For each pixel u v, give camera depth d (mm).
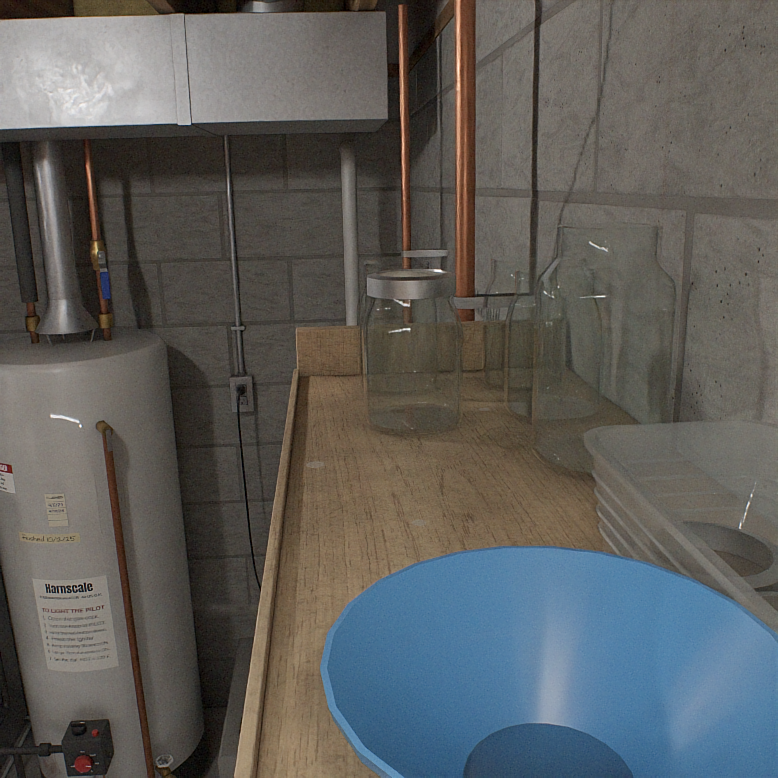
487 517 470
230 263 2400
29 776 2457
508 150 1075
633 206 654
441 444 603
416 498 501
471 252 957
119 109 1565
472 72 903
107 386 1930
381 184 2378
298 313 2456
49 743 2079
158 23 1530
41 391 1869
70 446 1916
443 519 469
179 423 2516
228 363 2480
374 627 244
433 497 502
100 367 1910
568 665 259
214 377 2487
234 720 2289
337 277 2438
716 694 223
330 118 1604
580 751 250
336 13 1553
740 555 404
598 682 253
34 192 2299
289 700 306
